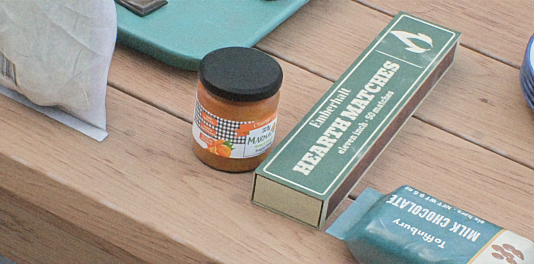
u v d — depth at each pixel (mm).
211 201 1143
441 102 1288
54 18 1134
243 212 1137
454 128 1259
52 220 1252
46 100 1182
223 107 1137
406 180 1193
